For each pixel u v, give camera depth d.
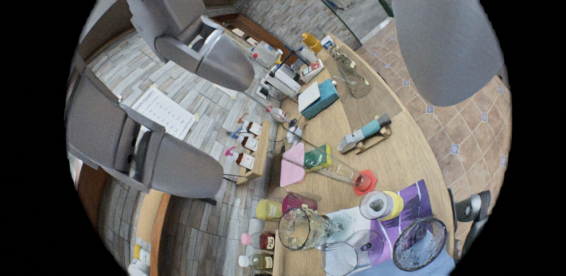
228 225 0.406
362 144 0.344
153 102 0.423
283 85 0.898
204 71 0.057
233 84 0.068
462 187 0.287
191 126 0.531
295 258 0.287
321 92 0.616
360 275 0.134
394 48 1.446
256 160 0.441
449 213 0.081
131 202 0.182
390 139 0.303
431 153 0.189
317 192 0.404
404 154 0.250
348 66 0.626
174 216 0.287
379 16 2.055
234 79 0.066
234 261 0.307
